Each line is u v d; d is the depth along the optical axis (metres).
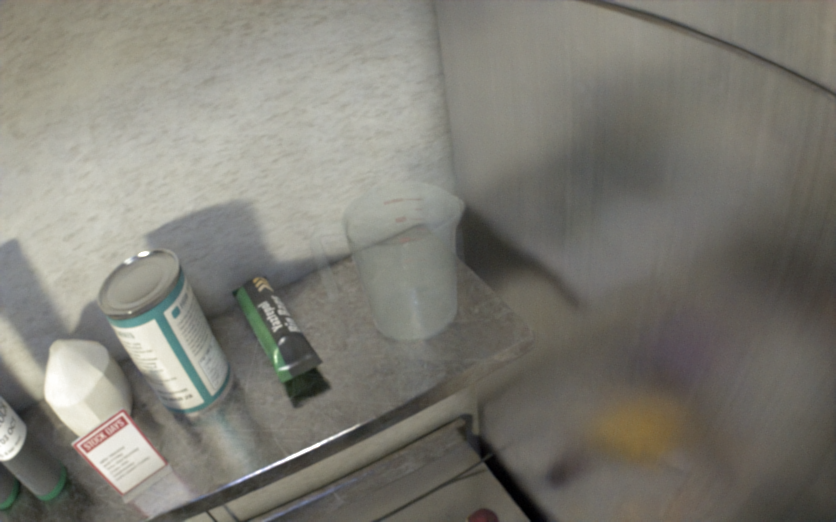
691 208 0.376
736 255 0.348
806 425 0.318
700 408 0.446
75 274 0.577
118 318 0.479
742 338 0.369
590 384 0.628
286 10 0.550
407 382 0.589
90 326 0.622
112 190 0.555
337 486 1.025
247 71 0.568
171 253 0.540
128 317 0.478
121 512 0.482
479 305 0.663
